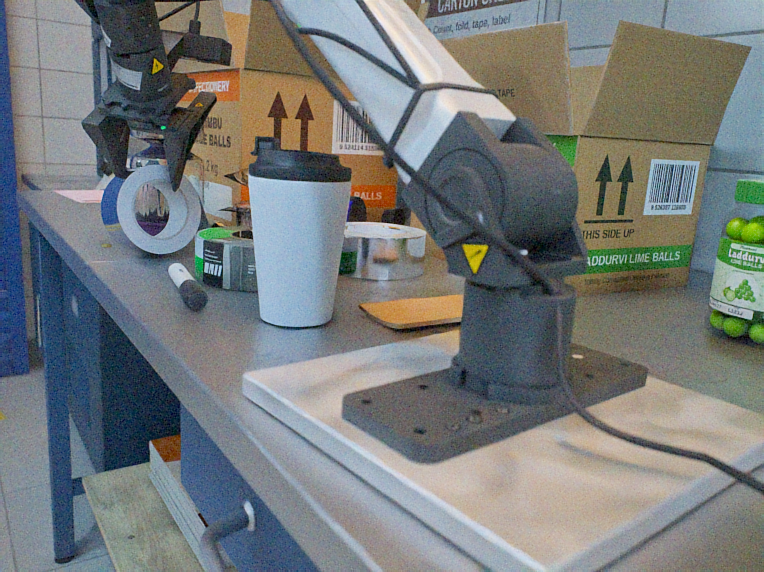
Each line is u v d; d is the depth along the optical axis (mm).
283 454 333
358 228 819
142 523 1341
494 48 720
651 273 775
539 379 351
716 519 299
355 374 406
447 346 471
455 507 267
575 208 374
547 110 682
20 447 2032
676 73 688
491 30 1229
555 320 341
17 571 1490
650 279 776
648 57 658
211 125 1067
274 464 326
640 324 623
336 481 310
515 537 249
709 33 893
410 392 357
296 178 502
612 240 728
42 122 2517
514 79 709
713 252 910
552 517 264
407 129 380
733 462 325
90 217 1061
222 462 484
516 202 332
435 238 368
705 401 398
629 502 279
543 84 675
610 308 677
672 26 936
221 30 952
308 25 439
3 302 2510
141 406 1634
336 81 1057
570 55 1088
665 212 763
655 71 672
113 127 752
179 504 1315
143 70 694
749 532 291
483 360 355
